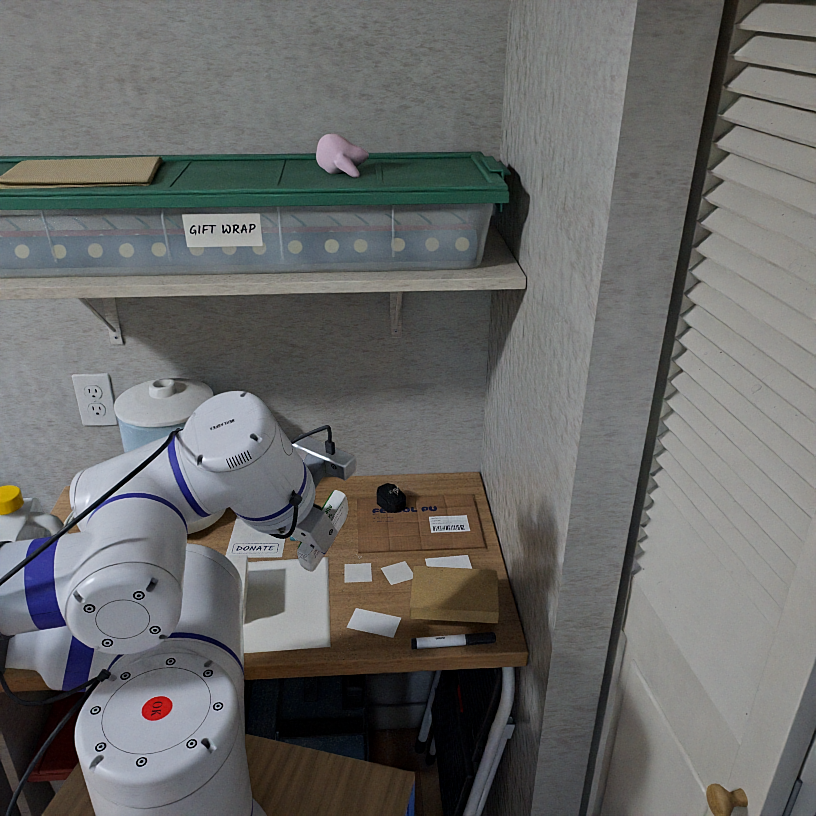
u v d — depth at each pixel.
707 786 0.912
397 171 1.224
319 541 0.965
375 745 2.007
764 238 0.727
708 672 0.887
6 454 1.590
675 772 0.978
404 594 1.345
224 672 0.821
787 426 0.701
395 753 1.986
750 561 0.778
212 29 1.240
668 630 0.959
